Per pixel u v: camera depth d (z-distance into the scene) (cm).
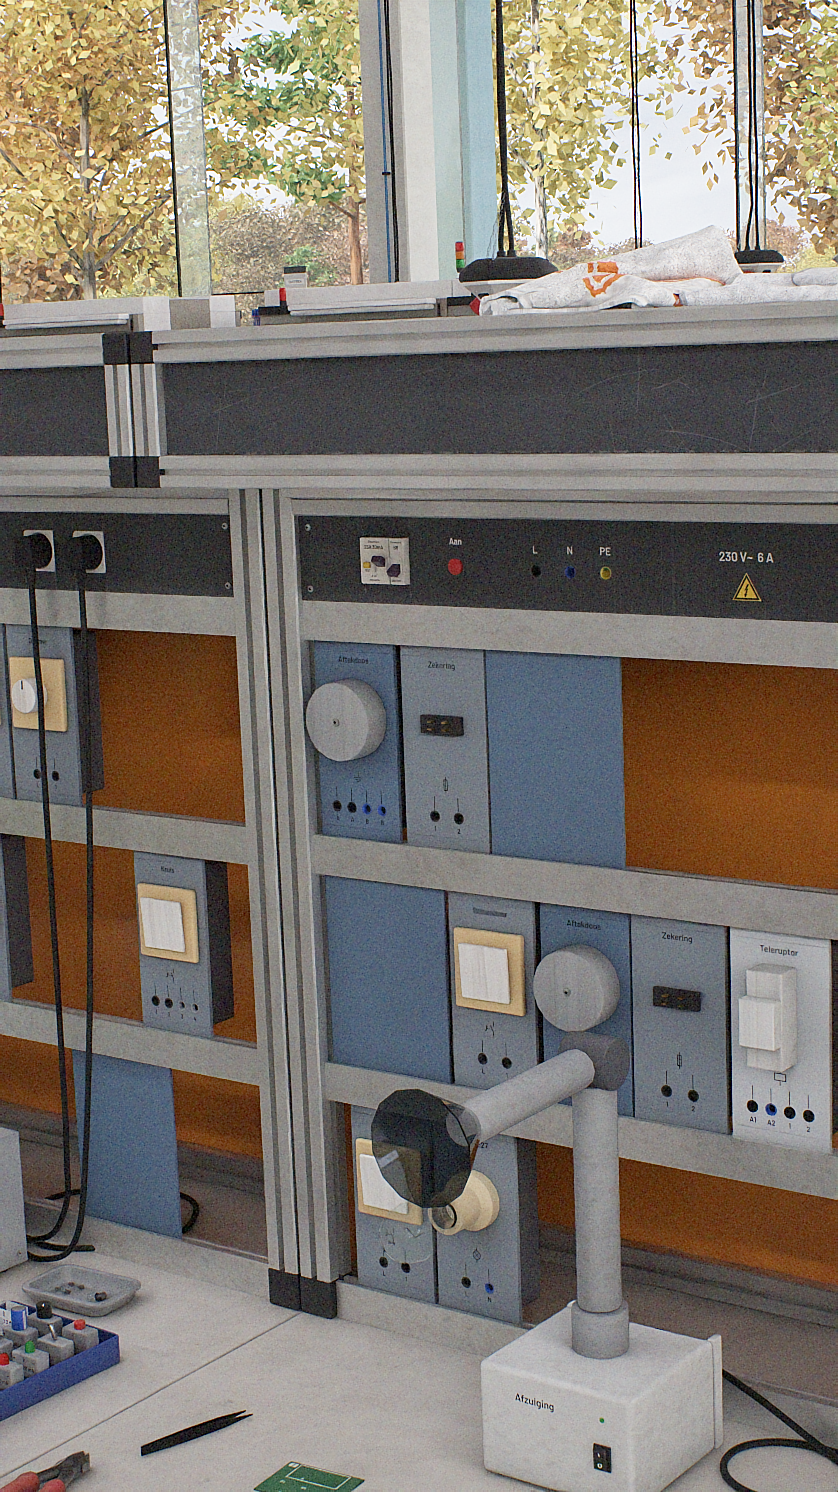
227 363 215.1
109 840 258.7
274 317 1368.2
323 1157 246.4
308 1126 247.8
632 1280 256.3
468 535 223.9
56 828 263.3
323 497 216.1
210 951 255.0
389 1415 226.6
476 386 199.5
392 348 202.5
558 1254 261.7
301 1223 249.6
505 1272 236.7
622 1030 223.7
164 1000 258.7
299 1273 251.6
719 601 209.1
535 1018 229.6
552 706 222.5
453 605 226.2
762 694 237.3
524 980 229.2
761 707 237.6
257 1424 225.8
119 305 1425.4
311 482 210.0
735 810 241.3
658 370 189.0
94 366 224.8
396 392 204.5
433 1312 242.1
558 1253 261.7
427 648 230.1
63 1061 265.9
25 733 264.9
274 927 245.2
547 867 224.9
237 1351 242.5
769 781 238.5
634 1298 251.9
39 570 258.2
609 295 197.4
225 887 256.3
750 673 237.8
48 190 4013.6
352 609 233.8
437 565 226.6
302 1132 247.4
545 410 195.8
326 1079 245.6
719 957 216.2
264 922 246.6
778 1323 244.1
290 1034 246.2
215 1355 241.7
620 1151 225.1
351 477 207.3
